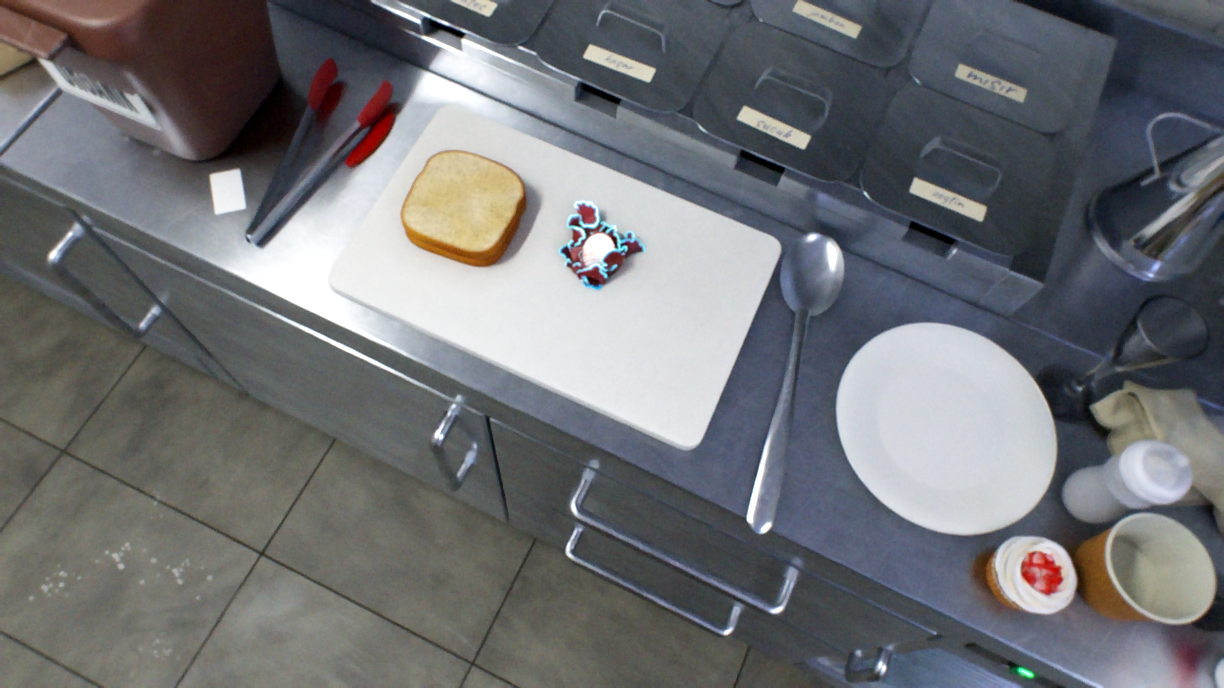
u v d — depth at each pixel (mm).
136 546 1603
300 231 874
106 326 1774
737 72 894
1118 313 893
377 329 836
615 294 849
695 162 894
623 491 973
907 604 781
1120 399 835
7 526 1605
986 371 843
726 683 1568
